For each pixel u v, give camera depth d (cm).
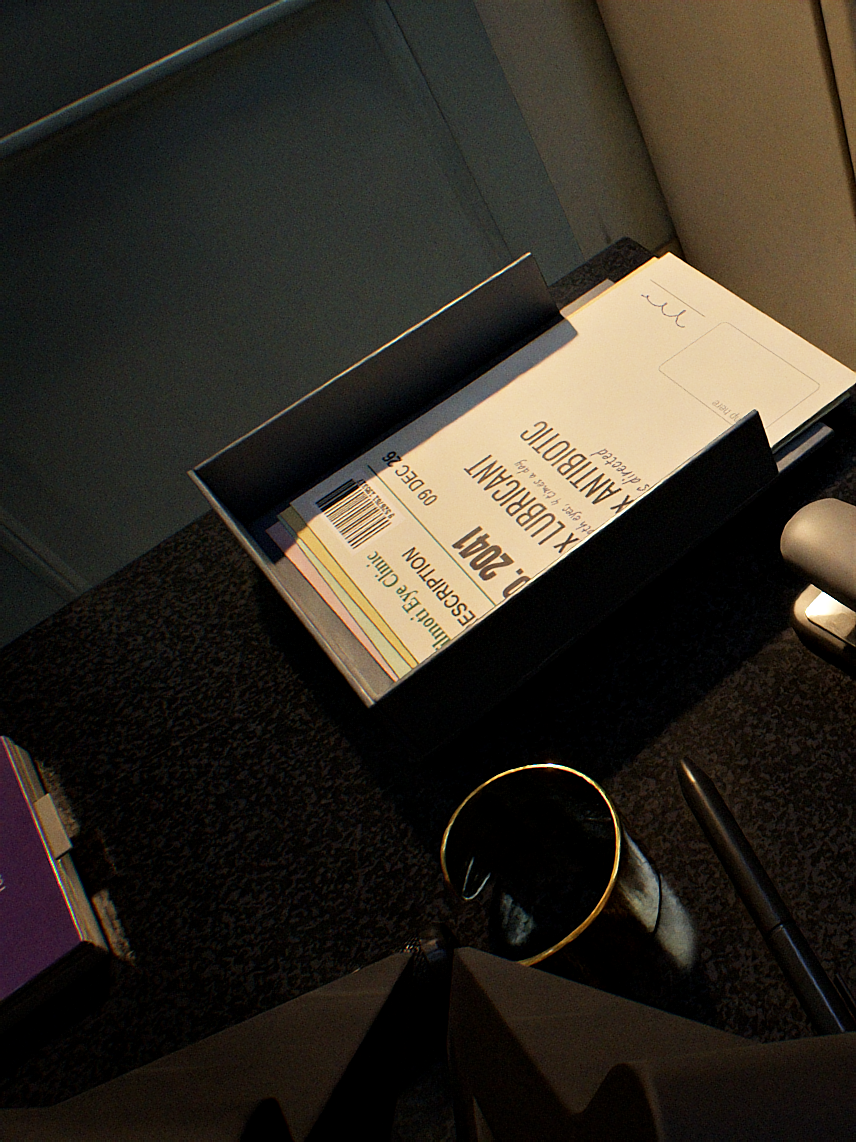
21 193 125.0
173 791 43.5
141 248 135.2
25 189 125.1
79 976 39.1
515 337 54.9
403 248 156.7
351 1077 8.4
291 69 136.5
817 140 149.5
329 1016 9.5
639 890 35.8
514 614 40.8
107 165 128.9
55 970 38.3
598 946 34.3
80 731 46.0
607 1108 6.6
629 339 53.2
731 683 42.4
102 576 152.2
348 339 158.0
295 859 40.8
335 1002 10.0
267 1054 8.5
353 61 140.7
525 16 167.0
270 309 148.9
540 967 33.4
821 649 42.4
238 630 48.1
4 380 132.6
